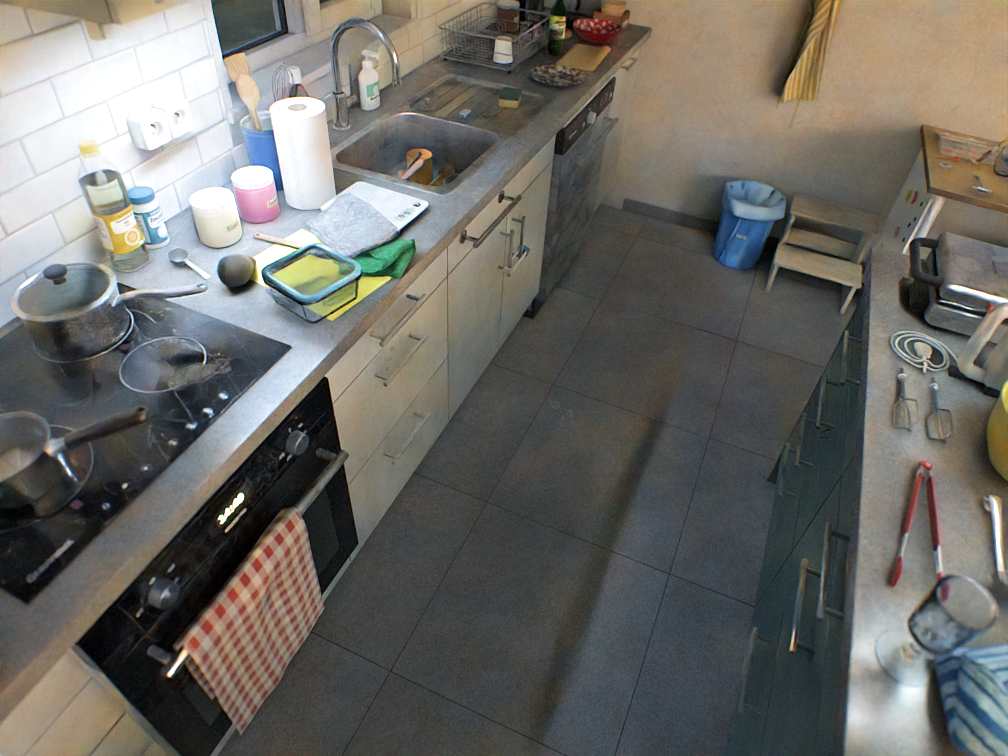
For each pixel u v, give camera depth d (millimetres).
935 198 2319
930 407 1231
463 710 1659
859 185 2964
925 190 2425
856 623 907
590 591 1918
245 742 1573
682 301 2965
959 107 2611
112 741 1063
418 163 1943
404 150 2140
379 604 1854
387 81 2222
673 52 2937
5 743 850
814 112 2853
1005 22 2375
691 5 2788
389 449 1778
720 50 2853
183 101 1427
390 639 1782
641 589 1931
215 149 1619
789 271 3193
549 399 2475
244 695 1204
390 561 1954
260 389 1172
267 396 1160
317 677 1697
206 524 1057
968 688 790
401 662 1739
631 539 2053
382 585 1896
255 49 1808
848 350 1668
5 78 1110
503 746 1602
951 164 2411
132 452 1047
